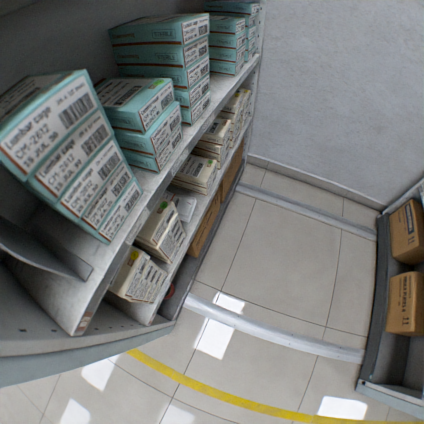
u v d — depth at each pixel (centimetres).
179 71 29.6
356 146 89.3
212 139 63.8
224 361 77.4
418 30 34.0
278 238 109.4
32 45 18.3
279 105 92.4
